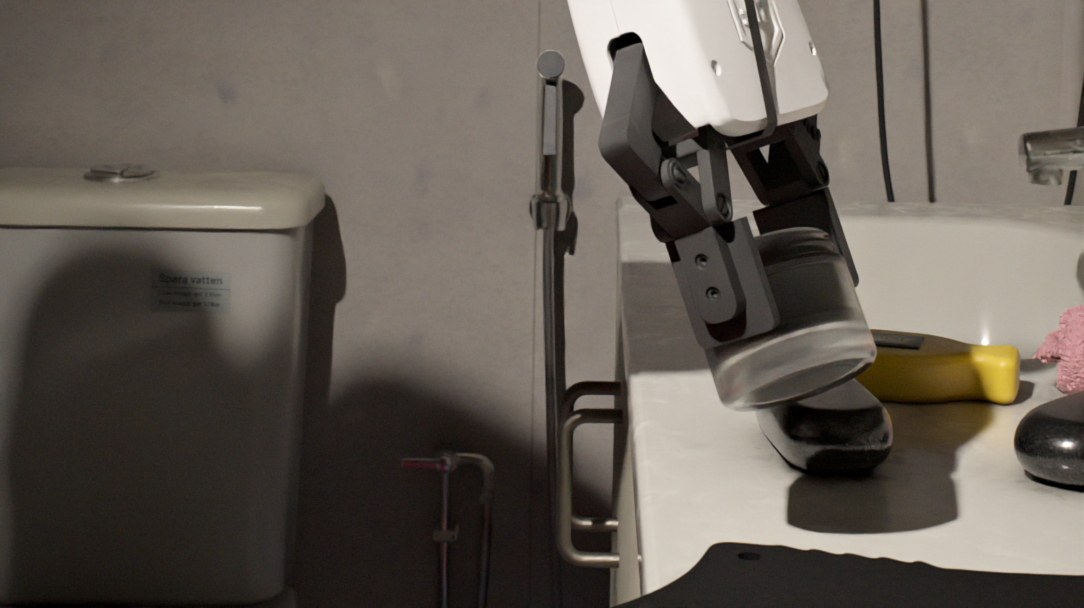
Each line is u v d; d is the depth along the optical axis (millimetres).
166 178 1901
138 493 1860
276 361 1855
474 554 2054
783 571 652
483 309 2031
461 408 2040
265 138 2010
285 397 1871
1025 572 695
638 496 789
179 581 1873
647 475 805
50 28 1996
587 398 2042
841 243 726
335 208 2019
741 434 871
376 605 2056
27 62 1998
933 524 748
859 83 2020
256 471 1861
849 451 795
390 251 2024
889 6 2013
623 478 1166
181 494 1861
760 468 818
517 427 2043
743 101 668
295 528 1970
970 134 2027
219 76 2004
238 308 1839
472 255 2026
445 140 2015
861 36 2015
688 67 656
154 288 1834
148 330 1840
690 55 656
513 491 2049
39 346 1839
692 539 723
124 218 1816
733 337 670
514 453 2046
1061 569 699
